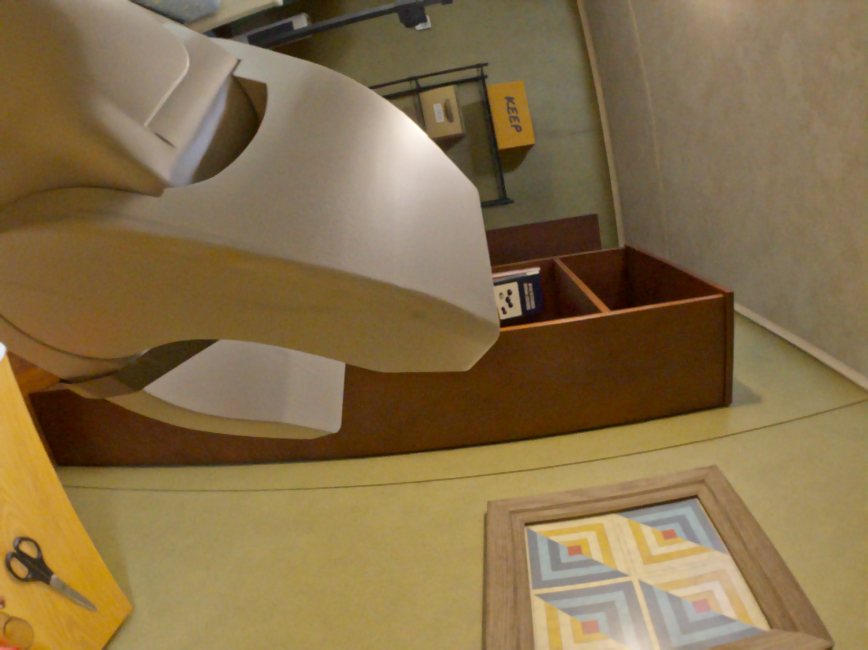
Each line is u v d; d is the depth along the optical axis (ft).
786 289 3.706
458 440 3.243
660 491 2.247
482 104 8.653
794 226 3.412
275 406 0.463
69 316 0.280
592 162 8.774
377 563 2.271
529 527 2.302
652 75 5.805
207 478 3.393
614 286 5.087
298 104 0.354
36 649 1.310
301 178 0.305
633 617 1.598
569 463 2.795
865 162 2.332
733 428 2.669
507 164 8.991
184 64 0.302
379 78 8.791
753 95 3.554
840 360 2.976
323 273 0.271
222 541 2.602
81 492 3.353
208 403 0.420
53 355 0.320
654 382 2.967
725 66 3.885
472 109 8.771
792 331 3.684
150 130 0.260
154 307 0.275
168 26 0.324
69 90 0.219
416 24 6.492
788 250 3.575
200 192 0.263
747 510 1.890
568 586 1.856
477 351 0.385
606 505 2.267
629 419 3.059
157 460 3.660
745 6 3.177
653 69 5.710
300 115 0.346
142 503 3.118
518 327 2.991
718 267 5.123
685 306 2.806
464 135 8.569
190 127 0.290
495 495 2.663
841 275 2.858
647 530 2.058
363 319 0.306
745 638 1.289
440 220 0.385
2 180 0.226
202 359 0.436
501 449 3.142
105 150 0.231
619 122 7.824
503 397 3.116
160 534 2.717
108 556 2.498
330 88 0.388
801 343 3.441
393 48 8.592
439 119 7.984
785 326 3.800
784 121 3.194
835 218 2.818
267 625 1.918
